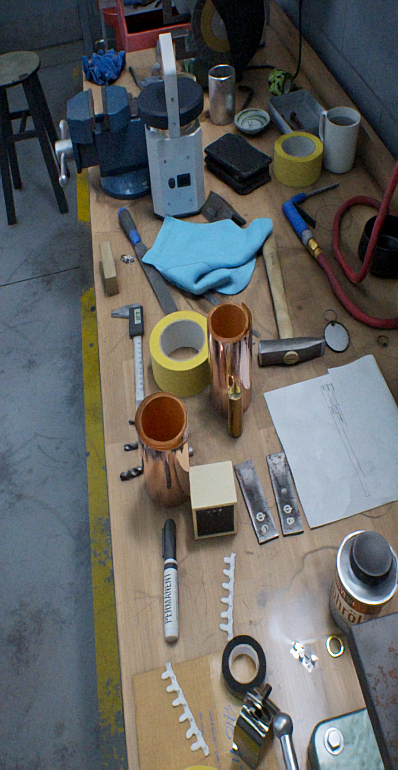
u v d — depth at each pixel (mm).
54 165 2797
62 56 4271
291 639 651
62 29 4358
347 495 755
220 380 809
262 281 1035
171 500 757
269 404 861
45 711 1492
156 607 691
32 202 3037
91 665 1556
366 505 743
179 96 1065
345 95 1316
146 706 618
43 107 2844
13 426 2104
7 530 1840
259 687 605
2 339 2400
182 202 1155
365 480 765
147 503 780
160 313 1010
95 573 1721
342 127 1158
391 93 1139
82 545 1783
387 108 1166
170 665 640
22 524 1848
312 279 1025
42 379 2235
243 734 544
